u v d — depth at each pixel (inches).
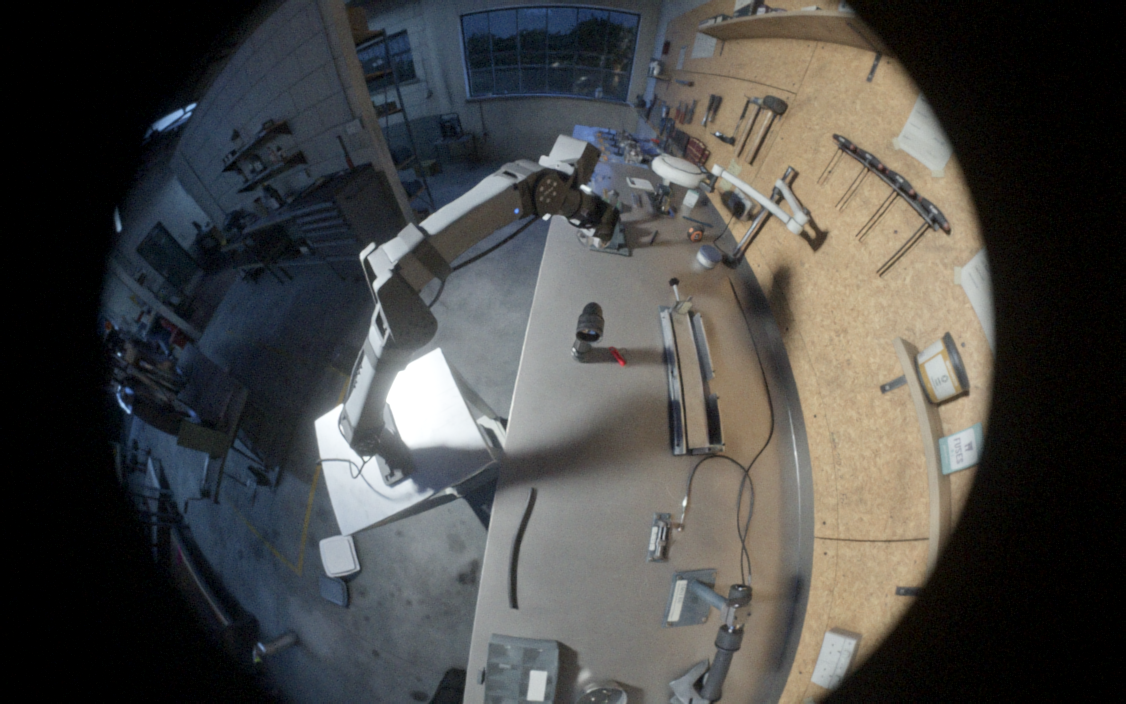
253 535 28.17
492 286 74.09
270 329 65.37
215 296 79.66
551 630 11.14
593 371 22.49
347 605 26.78
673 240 33.60
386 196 58.98
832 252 14.11
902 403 6.27
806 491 14.16
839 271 13.48
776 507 14.76
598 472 17.95
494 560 14.20
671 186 45.04
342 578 30.40
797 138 14.99
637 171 48.00
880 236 8.13
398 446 16.84
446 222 9.01
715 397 19.54
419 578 34.24
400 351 11.13
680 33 33.90
